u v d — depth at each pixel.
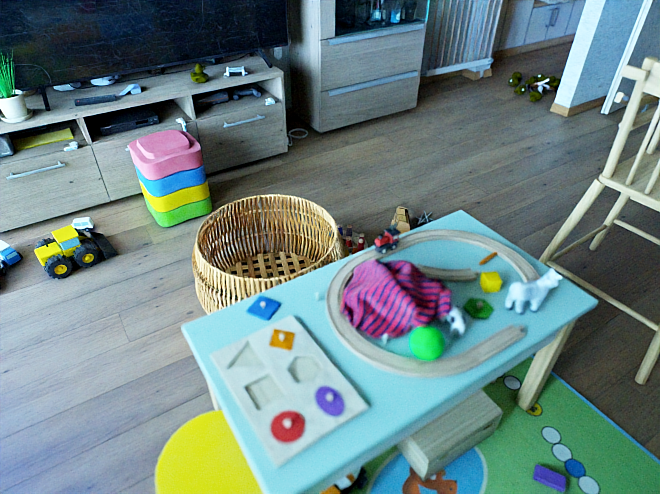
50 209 2.205
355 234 2.160
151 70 2.404
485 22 3.527
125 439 1.392
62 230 1.963
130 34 2.166
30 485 1.287
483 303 1.151
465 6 3.557
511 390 1.519
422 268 1.244
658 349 1.472
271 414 0.912
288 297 1.175
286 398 0.939
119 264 2.012
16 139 2.178
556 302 1.163
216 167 2.564
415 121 3.173
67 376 1.565
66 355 1.634
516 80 3.636
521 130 3.065
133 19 2.140
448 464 1.325
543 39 4.403
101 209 2.340
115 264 2.012
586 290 1.892
